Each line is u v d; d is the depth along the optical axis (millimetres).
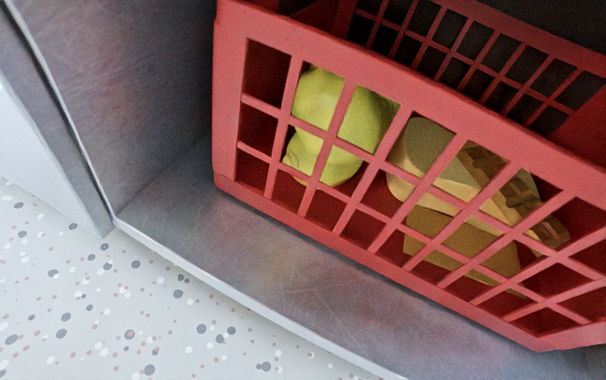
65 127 193
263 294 274
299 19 321
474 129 170
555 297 229
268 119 391
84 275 357
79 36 170
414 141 357
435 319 295
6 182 405
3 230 365
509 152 169
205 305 373
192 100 321
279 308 270
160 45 236
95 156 228
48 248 365
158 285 374
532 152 163
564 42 337
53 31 156
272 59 311
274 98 376
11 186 403
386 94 179
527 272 225
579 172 158
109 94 212
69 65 173
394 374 255
